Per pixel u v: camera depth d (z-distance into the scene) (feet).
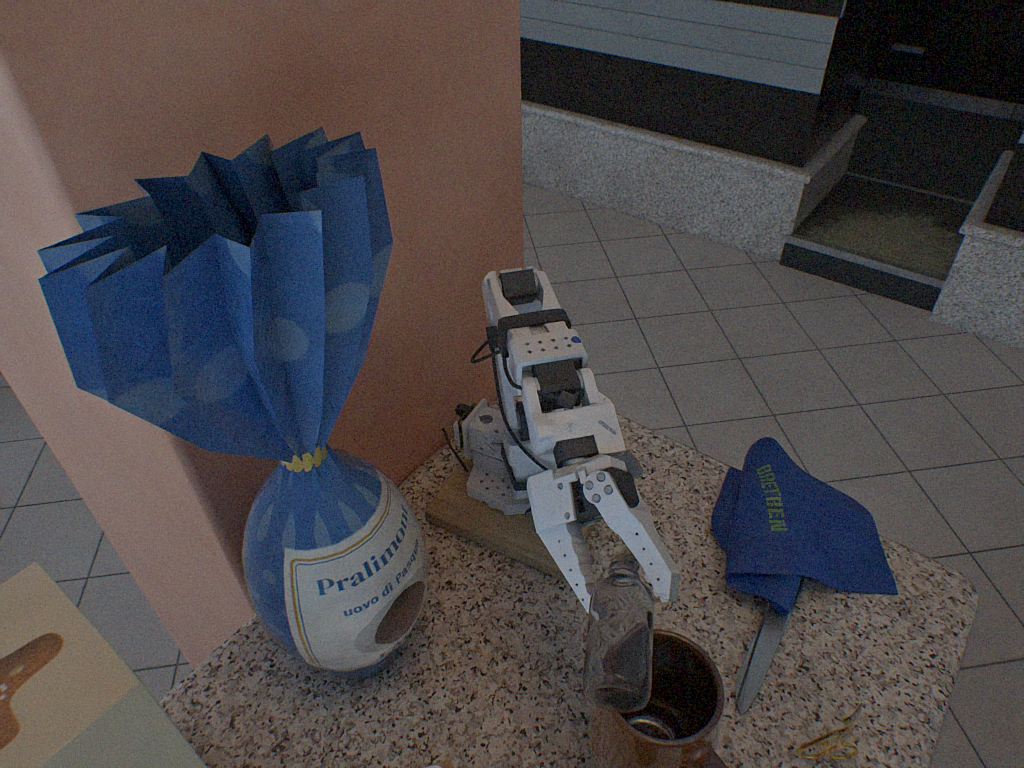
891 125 12.534
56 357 1.991
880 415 7.836
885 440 7.559
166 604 3.339
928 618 2.109
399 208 2.056
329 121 1.740
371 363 2.222
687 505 2.451
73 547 6.840
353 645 1.729
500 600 2.199
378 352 2.229
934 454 7.387
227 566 2.105
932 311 8.985
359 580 1.642
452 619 2.156
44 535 6.958
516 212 2.548
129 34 1.305
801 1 8.264
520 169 2.466
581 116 10.911
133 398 1.144
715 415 7.916
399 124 1.930
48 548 6.841
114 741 1.221
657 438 2.692
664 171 10.520
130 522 2.718
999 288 8.365
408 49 1.854
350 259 1.312
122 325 1.068
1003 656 5.747
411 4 1.805
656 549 1.479
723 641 2.076
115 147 1.361
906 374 8.325
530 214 11.468
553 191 11.997
